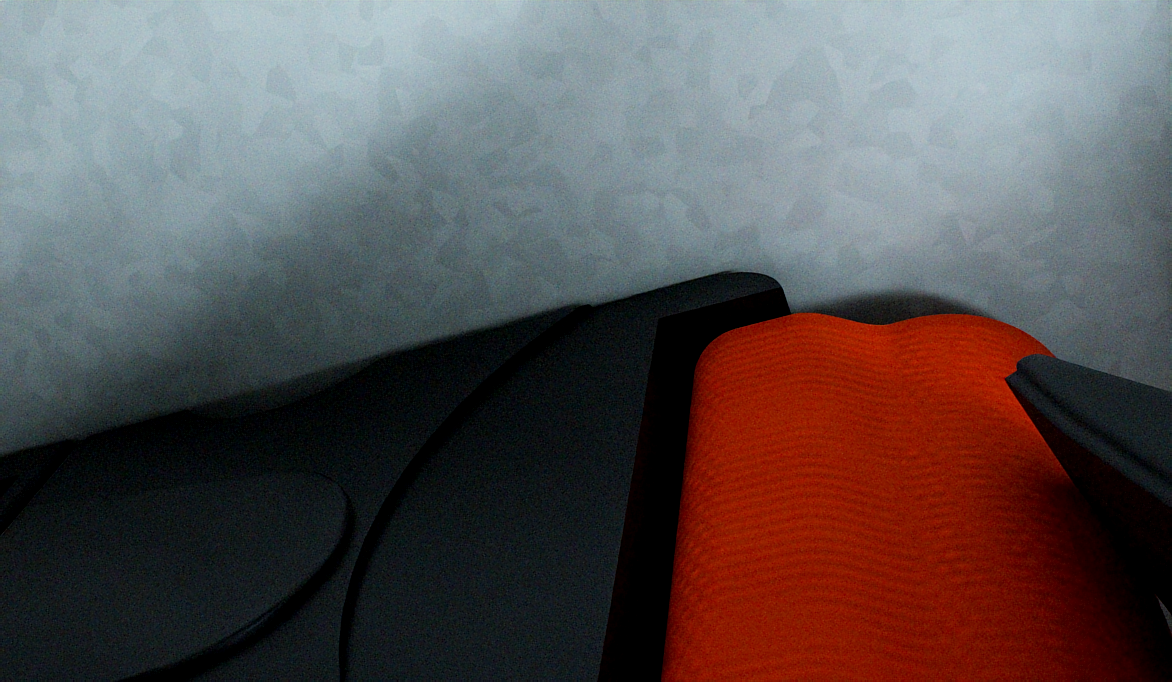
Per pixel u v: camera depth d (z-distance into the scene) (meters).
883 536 0.090
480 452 0.110
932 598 0.085
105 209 0.132
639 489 0.100
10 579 0.115
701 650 0.083
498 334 0.128
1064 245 0.121
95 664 0.097
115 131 0.129
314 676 0.089
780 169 0.122
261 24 0.123
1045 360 0.092
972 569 0.086
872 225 0.123
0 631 0.107
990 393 0.106
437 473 0.110
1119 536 0.090
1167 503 0.068
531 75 0.122
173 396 0.139
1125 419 0.077
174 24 0.124
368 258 0.131
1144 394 0.079
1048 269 0.122
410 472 0.111
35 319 0.138
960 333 0.114
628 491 0.098
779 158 0.122
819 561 0.087
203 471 0.123
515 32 0.120
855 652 0.079
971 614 0.082
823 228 0.124
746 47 0.118
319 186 0.128
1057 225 0.121
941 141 0.119
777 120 0.120
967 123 0.118
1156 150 0.117
